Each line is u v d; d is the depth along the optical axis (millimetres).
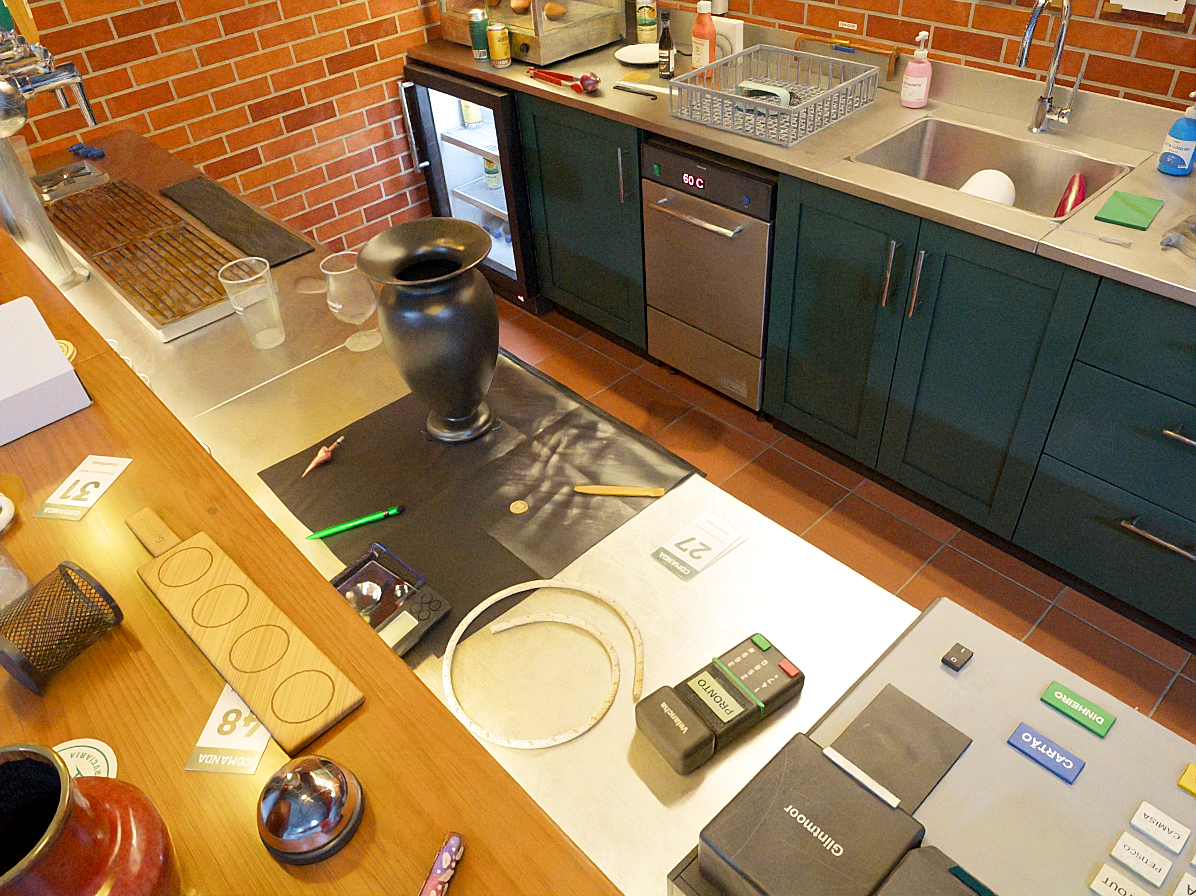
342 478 1286
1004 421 2029
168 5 2513
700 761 889
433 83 2985
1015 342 1907
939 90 2328
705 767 898
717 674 949
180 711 792
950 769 733
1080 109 2087
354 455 1324
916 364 2129
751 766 896
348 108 3037
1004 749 743
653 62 2713
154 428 1128
